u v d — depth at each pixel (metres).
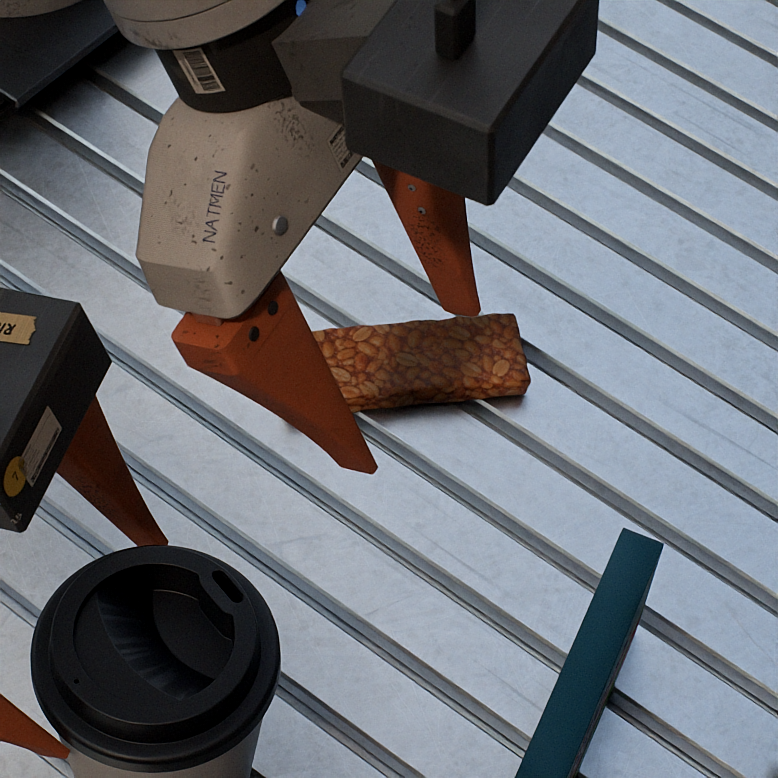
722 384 0.996
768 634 0.908
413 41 0.534
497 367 0.973
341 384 0.962
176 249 0.587
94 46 1.079
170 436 0.956
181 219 0.586
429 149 0.534
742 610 0.915
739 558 0.932
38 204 1.047
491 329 0.987
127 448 0.950
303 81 0.577
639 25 1.147
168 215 0.589
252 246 0.586
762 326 1.019
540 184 1.067
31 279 1.008
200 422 0.963
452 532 0.932
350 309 1.008
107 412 0.962
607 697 0.867
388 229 1.042
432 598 0.910
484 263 1.032
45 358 0.601
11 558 0.910
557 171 1.074
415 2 0.543
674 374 0.995
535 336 1.005
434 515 0.937
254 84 0.578
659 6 1.158
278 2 0.560
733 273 1.038
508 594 0.914
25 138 1.066
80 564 0.910
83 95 1.088
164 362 0.982
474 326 0.987
